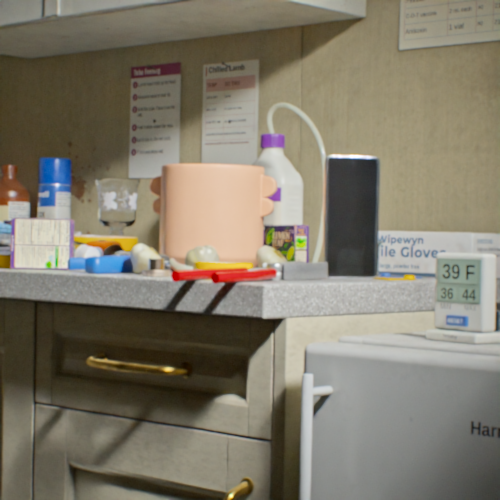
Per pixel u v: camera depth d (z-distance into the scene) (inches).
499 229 79.34
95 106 104.76
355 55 86.86
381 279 69.46
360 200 68.89
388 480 55.31
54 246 73.50
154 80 99.97
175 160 98.34
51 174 102.17
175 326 65.42
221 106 95.14
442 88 82.16
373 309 65.08
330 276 68.71
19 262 73.45
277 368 60.78
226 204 73.14
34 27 93.44
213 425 63.61
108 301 66.46
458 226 81.34
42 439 72.60
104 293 66.67
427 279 71.37
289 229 77.06
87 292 67.57
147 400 66.81
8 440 74.70
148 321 66.76
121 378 68.62
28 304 73.46
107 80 103.78
